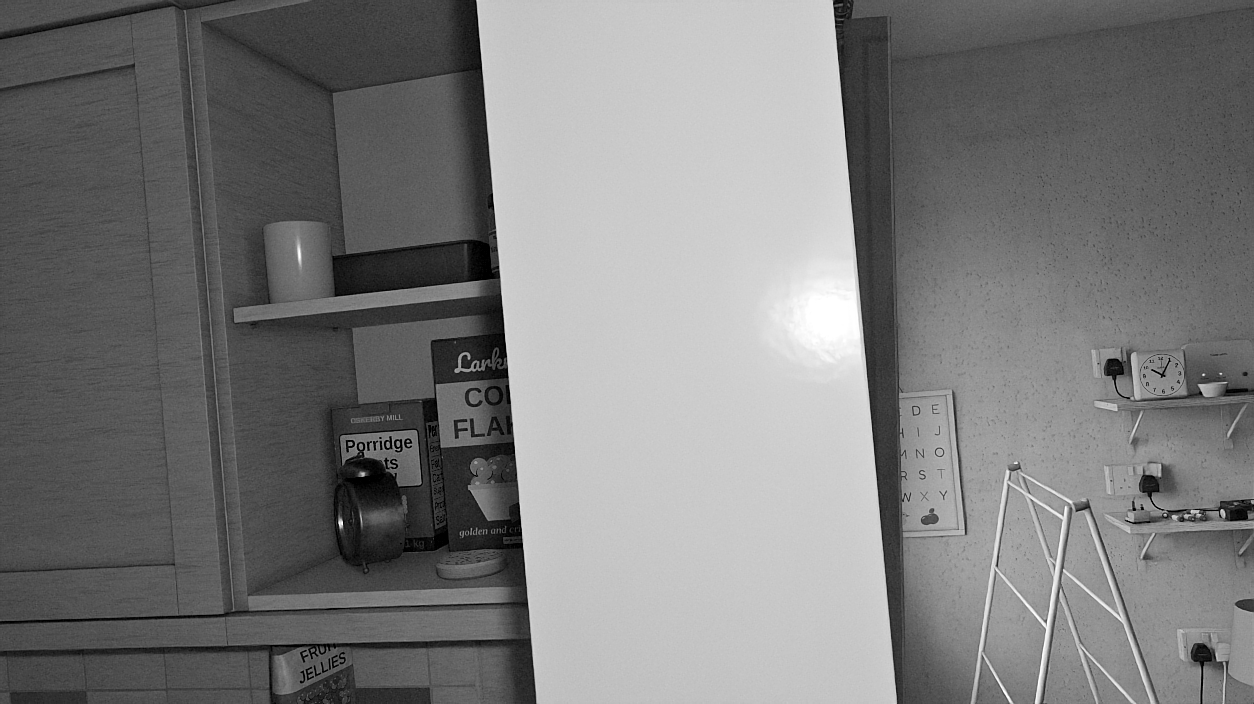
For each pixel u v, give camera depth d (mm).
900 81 2676
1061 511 2587
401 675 1282
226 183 1033
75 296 1037
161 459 1014
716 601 424
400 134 1273
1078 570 2578
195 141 1015
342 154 1292
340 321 1139
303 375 1155
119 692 1380
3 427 1059
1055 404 2590
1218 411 2501
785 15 417
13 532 1056
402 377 1274
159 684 1365
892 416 1443
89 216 1033
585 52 437
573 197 438
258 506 1038
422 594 959
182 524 1000
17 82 1043
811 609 415
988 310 2627
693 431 426
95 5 1006
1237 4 2448
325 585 1022
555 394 441
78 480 1037
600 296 436
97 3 1006
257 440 1047
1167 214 2526
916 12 2296
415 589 963
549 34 441
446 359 1152
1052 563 2387
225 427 1008
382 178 1279
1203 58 2506
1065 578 2586
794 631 417
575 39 438
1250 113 2482
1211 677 2508
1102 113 2560
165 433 1004
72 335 1038
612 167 434
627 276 433
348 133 1290
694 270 426
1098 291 2564
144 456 1019
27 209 1050
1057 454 2589
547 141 441
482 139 1247
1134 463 2542
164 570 1005
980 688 2635
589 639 437
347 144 1290
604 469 436
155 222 1005
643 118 431
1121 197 2551
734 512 423
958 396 2645
